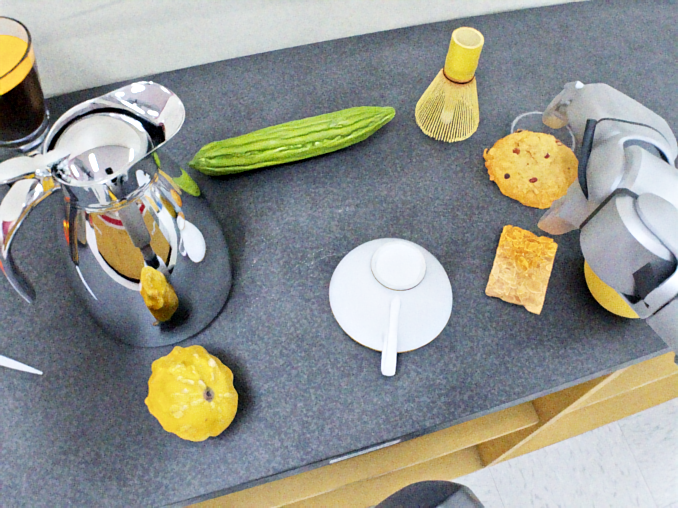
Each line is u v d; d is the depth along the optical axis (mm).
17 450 447
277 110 620
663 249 335
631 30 712
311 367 492
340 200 570
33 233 539
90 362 485
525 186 570
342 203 569
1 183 336
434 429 486
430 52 671
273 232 550
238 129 606
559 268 546
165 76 638
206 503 761
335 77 646
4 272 391
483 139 614
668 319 337
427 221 563
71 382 476
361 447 463
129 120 375
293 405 476
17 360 482
